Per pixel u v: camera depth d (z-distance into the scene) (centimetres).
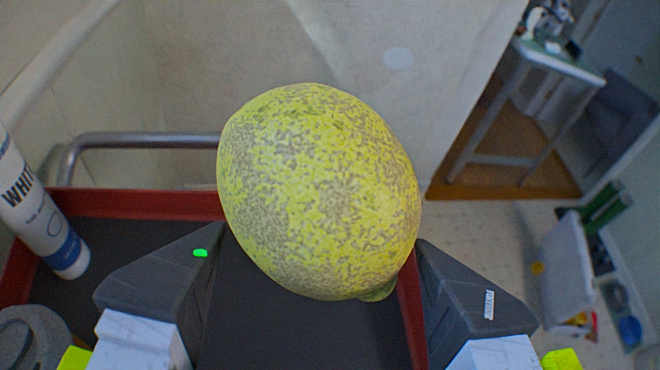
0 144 15.0
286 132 10.1
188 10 72.4
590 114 209.3
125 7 56.8
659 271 119.9
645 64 211.5
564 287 111.7
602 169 221.6
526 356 7.6
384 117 112.4
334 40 86.7
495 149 197.6
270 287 32.1
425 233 144.2
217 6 73.3
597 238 165.3
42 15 30.1
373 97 104.8
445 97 107.7
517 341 8.1
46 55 32.1
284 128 10.2
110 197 31.1
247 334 28.6
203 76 89.5
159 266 9.1
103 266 29.0
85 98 46.9
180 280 8.6
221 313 29.3
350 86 100.3
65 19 36.1
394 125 116.0
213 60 85.9
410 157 131.1
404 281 34.3
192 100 95.5
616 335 122.1
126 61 63.3
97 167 54.1
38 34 30.3
